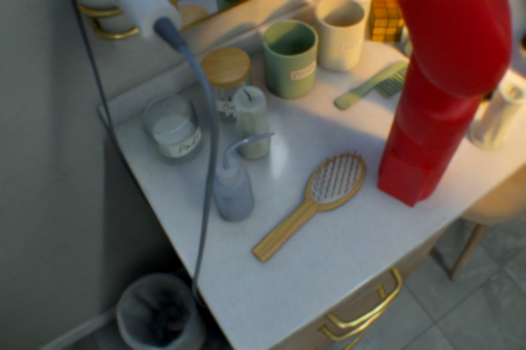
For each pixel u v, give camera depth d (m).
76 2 0.485
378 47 0.794
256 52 0.799
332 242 0.609
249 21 0.753
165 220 0.642
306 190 0.640
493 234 1.390
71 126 0.701
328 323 0.773
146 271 1.238
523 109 0.705
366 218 0.624
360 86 0.740
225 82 0.637
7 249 0.826
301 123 0.715
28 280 0.943
